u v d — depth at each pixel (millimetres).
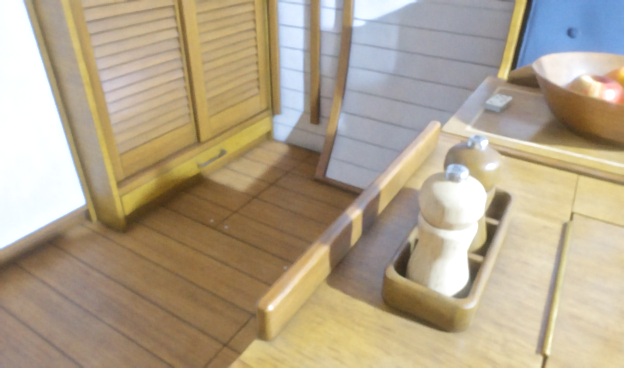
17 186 1319
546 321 335
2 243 1327
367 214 412
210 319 1226
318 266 345
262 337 312
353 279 369
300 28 1842
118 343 1153
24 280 1338
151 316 1231
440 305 314
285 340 316
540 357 308
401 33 1620
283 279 318
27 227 1380
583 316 340
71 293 1297
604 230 434
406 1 1565
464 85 1566
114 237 1520
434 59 1592
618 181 522
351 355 306
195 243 1502
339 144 1840
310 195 1770
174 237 1527
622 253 405
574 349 314
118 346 1145
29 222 1381
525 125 648
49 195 1413
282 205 1706
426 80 1629
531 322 334
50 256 1432
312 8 1750
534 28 1127
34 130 1317
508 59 1179
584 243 416
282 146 2131
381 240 414
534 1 1102
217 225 1595
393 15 1609
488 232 397
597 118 550
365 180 1786
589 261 395
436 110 1636
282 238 1535
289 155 2054
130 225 1579
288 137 2141
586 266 389
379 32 1661
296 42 1881
